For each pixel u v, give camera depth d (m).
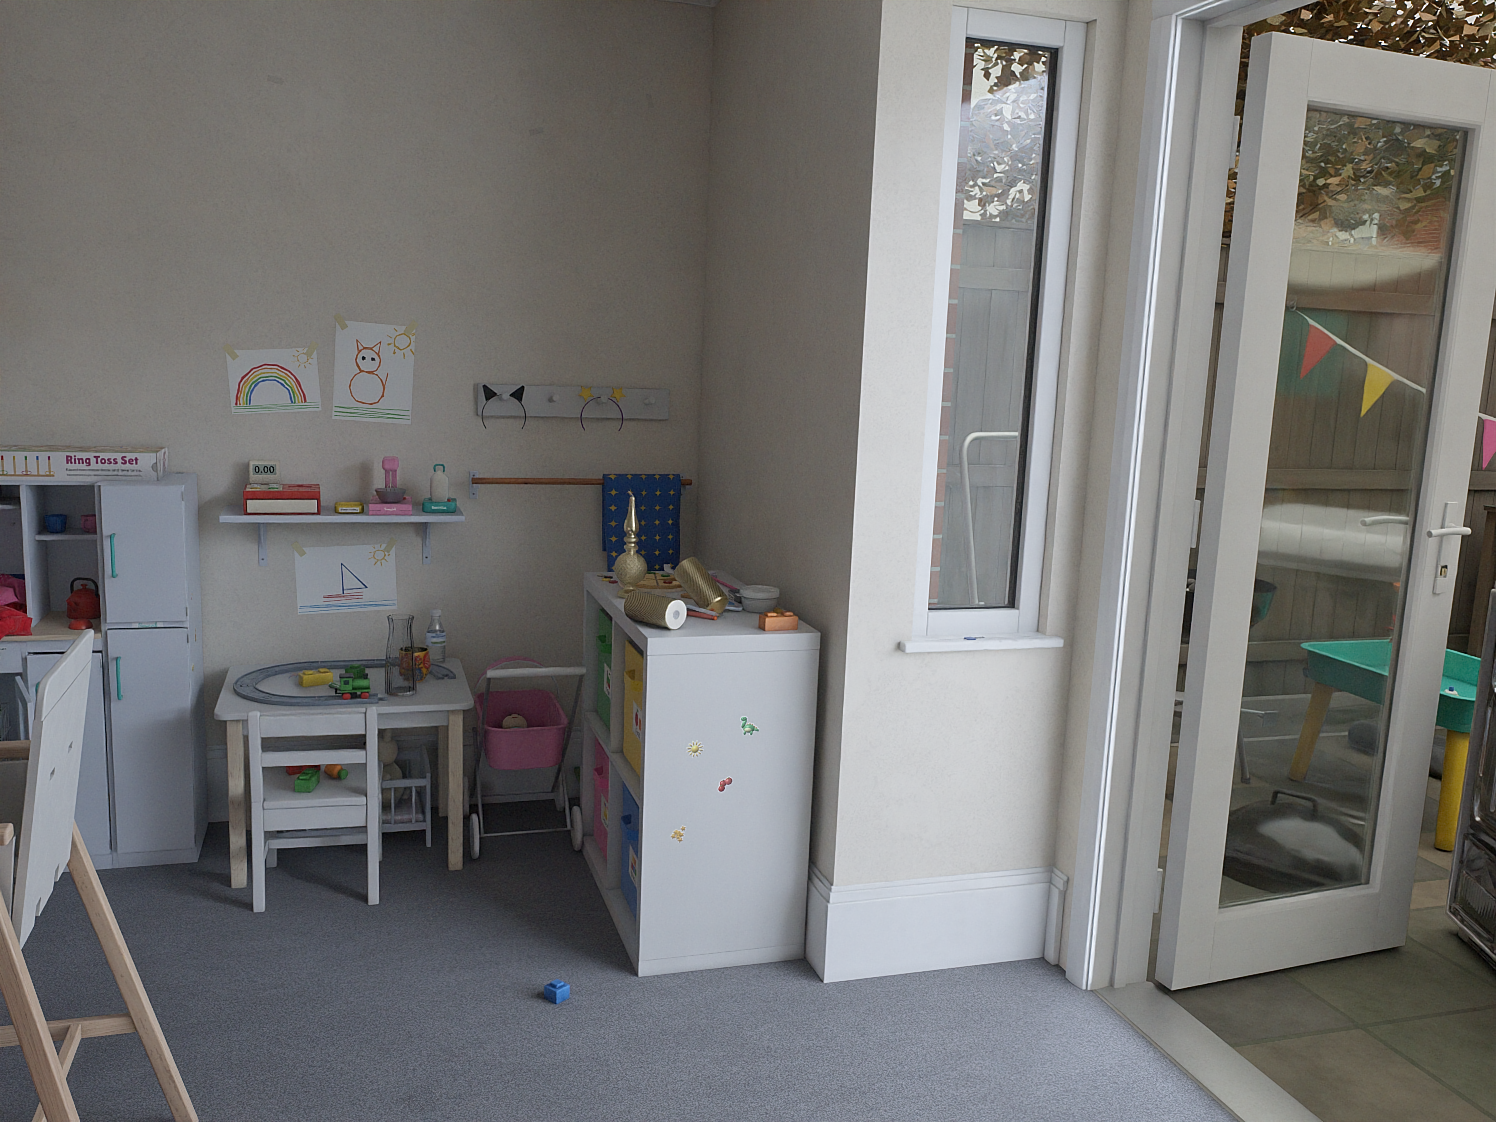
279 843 3.157
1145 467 2.622
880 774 2.769
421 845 3.462
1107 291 2.708
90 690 3.135
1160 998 2.784
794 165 2.968
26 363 3.245
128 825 3.218
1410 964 3.003
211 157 3.287
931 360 2.671
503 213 3.526
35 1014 1.644
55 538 3.200
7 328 3.218
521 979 2.762
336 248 3.415
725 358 3.532
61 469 3.107
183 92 3.242
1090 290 2.714
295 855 3.363
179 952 2.819
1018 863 2.917
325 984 2.707
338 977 2.739
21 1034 1.638
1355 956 3.033
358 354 3.477
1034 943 2.948
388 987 2.705
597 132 3.563
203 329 3.353
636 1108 2.314
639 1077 2.412
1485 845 3.073
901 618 2.718
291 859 3.337
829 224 2.757
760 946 2.869
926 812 2.820
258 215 3.344
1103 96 2.644
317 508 3.335
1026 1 2.557
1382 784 2.978
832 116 2.732
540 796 3.837
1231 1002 2.789
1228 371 2.594
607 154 3.582
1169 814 3.936
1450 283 2.779
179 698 3.201
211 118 3.272
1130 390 2.607
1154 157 2.523
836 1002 2.719
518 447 3.652
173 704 3.199
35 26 3.122
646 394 3.717
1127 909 2.793
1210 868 2.785
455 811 3.284
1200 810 2.744
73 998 2.610
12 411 3.254
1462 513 2.891
